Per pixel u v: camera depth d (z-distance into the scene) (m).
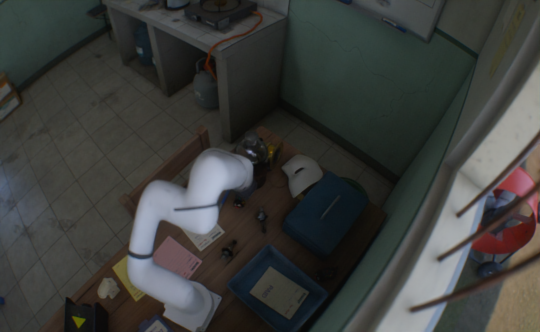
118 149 2.055
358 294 0.563
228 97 1.741
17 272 1.439
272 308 0.832
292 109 2.264
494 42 0.673
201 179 0.565
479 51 1.001
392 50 1.360
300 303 0.843
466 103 0.748
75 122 2.193
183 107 2.306
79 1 2.411
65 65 2.668
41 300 1.375
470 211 0.503
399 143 1.744
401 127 1.654
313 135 2.207
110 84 2.459
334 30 1.525
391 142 1.787
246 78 1.763
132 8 1.740
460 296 0.284
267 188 1.070
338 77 1.749
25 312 1.298
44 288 1.425
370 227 1.003
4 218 1.642
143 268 0.610
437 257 0.451
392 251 0.560
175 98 2.361
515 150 0.417
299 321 0.817
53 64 2.647
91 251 1.617
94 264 1.574
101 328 0.698
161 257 0.906
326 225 0.909
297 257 0.937
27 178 1.859
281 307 0.834
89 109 2.278
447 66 1.186
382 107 1.663
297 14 1.611
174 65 2.182
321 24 1.554
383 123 1.737
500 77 0.422
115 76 2.524
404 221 0.665
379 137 1.836
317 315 0.882
